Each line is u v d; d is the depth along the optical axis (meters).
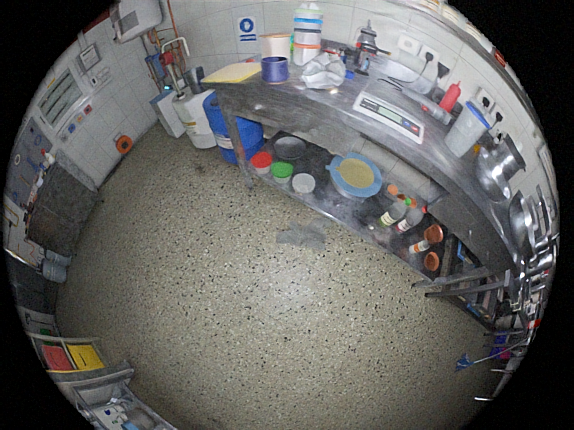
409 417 0.456
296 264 1.071
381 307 0.941
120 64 0.700
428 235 0.800
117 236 1.157
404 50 0.338
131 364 0.727
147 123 1.652
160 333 0.881
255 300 0.994
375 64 0.489
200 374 0.784
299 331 0.917
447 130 0.358
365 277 1.023
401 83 0.477
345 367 0.803
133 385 0.626
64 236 0.820
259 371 0.815
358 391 0.710
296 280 1.035
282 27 0.511
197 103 0.994
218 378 0.781
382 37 0.343
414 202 0.898
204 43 0.738
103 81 0.663
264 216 1.194
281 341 0.895
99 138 1.103
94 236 1.160
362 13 0.266
